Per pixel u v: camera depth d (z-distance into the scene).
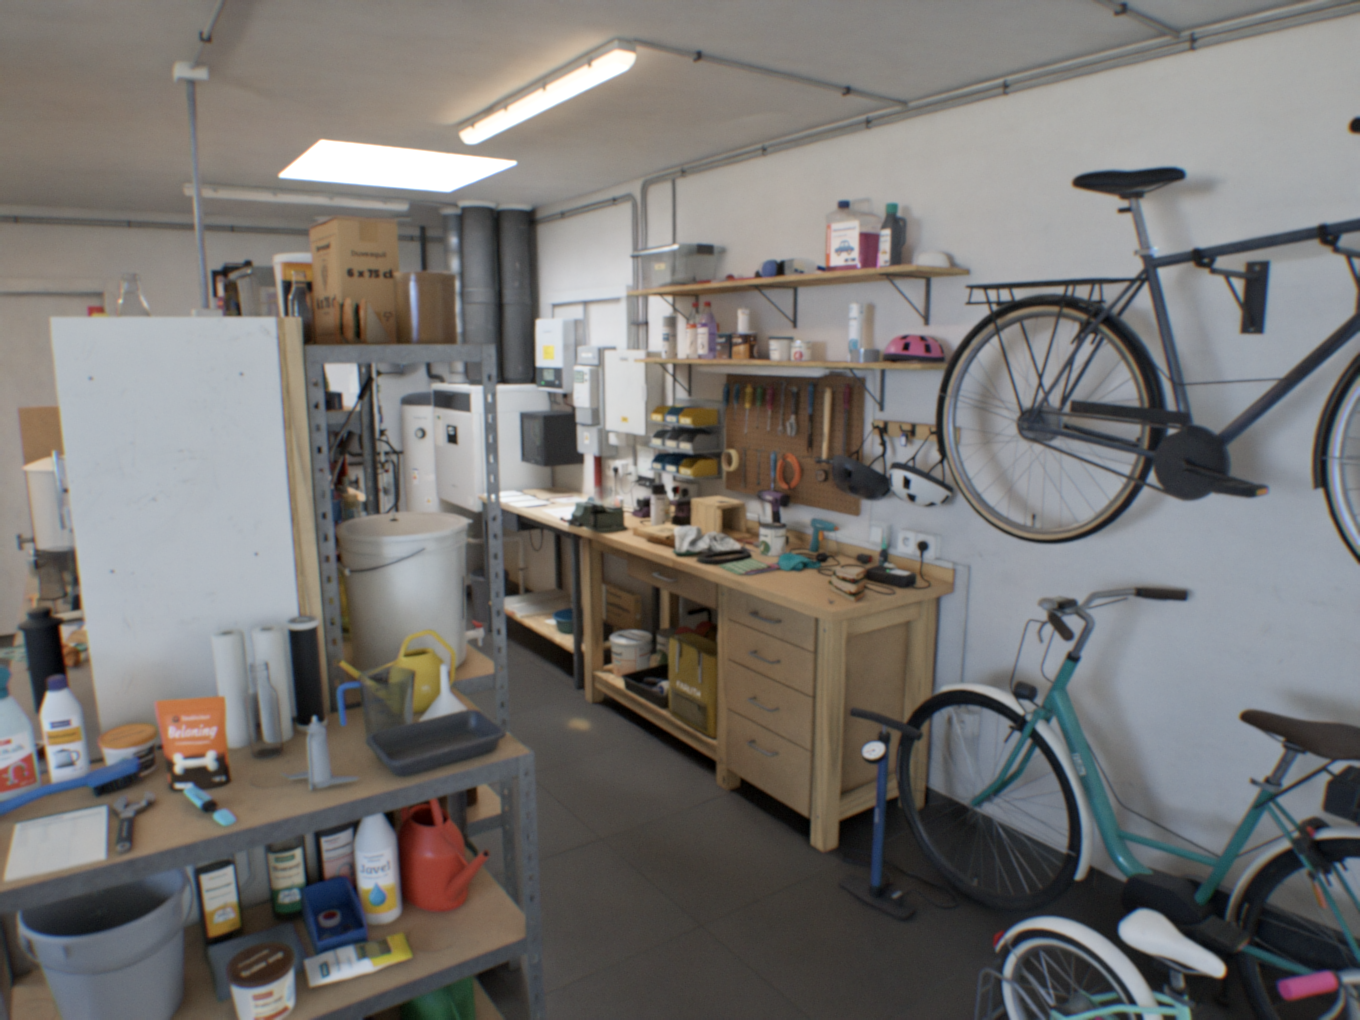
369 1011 1.722
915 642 3.236
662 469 4.375
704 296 4.233
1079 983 2.398
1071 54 2.556
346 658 2.405
